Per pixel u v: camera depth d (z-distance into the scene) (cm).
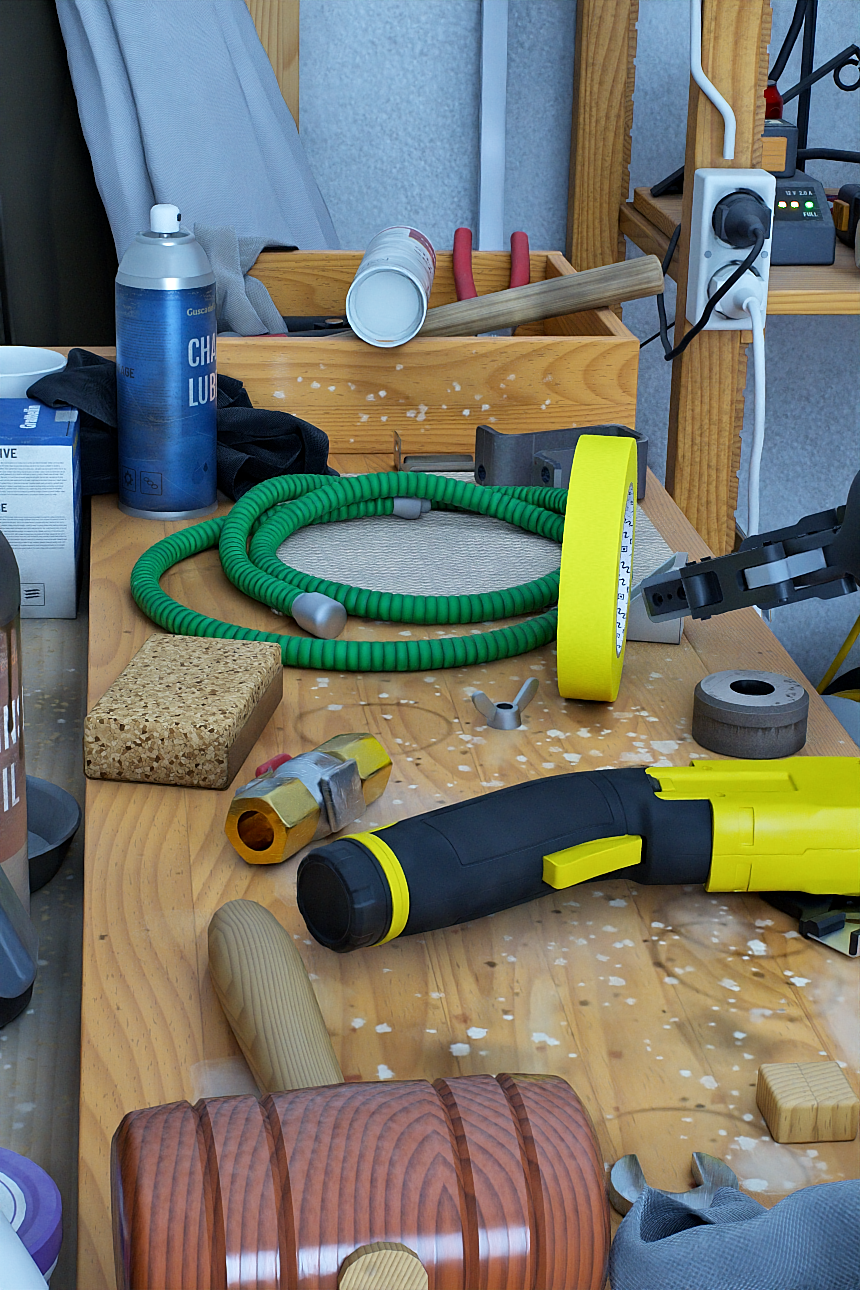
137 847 97.5
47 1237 69.4
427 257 161.0
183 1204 62.7
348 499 136.0
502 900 89.0
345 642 116.2
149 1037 83.2
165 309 134.5
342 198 229.1
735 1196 71.6
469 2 224.5
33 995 95.4
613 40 221.6
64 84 205.7
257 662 109.3
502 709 110.3
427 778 104.8
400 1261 62.9
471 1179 64.2
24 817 91.8
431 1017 85.0
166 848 97.5
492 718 110.2
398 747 108.0
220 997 82.5
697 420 186.0
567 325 170.4
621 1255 65.0
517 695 111.0
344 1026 84.3
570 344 151.9
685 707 113.4
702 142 178.7
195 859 96.6
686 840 91.2
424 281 151.8
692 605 111.3
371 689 114.6
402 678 116.0
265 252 175.8
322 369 150.6
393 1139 64.4
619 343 152.3
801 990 87.6
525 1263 64.2
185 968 88.0
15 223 204.0
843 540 108.1
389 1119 65.0
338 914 86.3
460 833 88.3
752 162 180.7
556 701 113.7
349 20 223.6
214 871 95.6
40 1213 70.3
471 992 86.8
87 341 211.0
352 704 112.7
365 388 151.3
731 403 185.9
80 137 207.6
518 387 152.5
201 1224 62.6
